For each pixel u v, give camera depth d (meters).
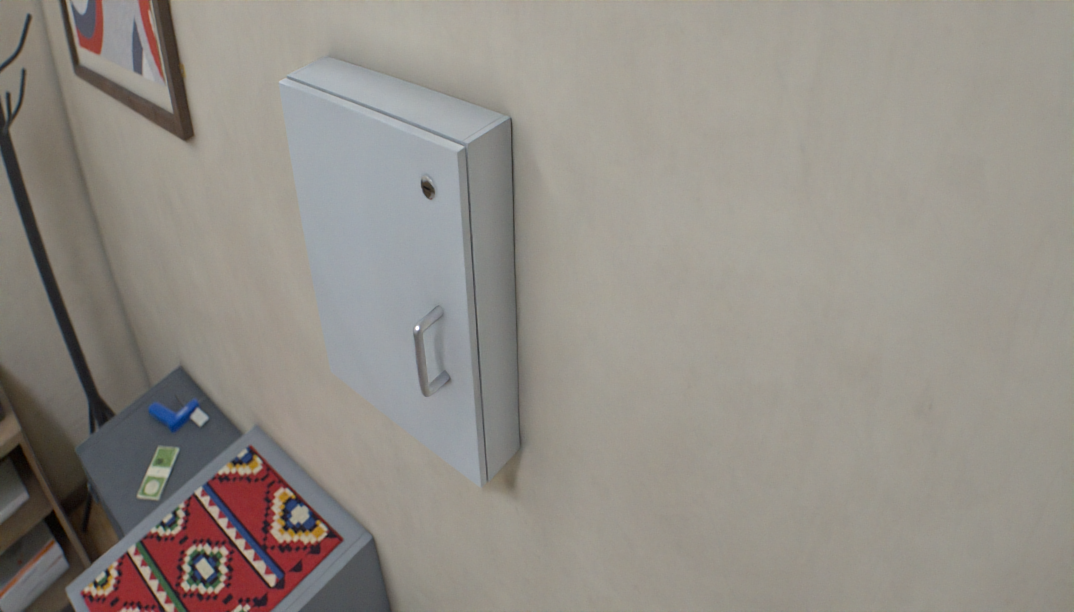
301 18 0.866
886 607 0.640
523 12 0.636
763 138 0.534
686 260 0.638
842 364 0.570
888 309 0.519
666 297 0.672
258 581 1.378
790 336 0.595
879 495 0.595
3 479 1.880
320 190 0.849
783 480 0.668
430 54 0.740
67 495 2.328
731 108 0.542
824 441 0.615
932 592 0.593
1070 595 0.483
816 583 0.693
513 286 0.806
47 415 2.177
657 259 0.660
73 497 2.347
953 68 0.408
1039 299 0.425
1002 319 0.453
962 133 0.423
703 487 0.748
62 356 2.176
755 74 0.515
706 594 0.822
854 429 0.587
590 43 0.603
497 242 0.753
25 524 1.792
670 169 0.607
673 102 0.575
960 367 0.493
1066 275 0.403
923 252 0.480
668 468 0.772
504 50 0.671
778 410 0.637
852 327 0.549
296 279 1.193
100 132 1.721
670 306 0.674
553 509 0.961
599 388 0.792
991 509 0.516
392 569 1.492
